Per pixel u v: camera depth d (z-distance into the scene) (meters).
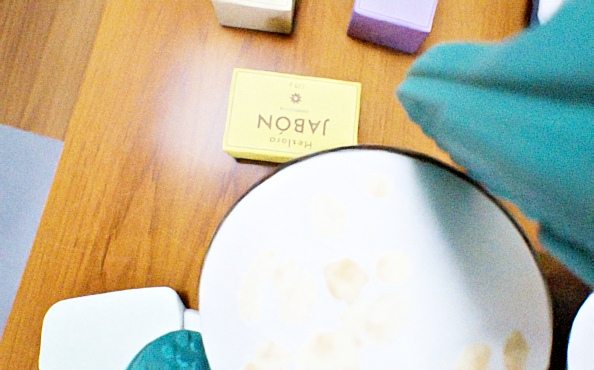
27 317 0.213
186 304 0.219
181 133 0.233
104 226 0.222
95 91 0.234
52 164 0.413
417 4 0.222
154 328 0.202
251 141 0.203
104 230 0.222
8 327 0.211
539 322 0.053
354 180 0.055
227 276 0.057
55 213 0.222
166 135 0.233
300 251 0.051
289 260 0.050
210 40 0.243
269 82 0.209
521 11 0.260
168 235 0.224
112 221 0.223
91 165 0.227
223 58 0.242
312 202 0.053
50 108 1.005
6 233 0.400
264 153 0.203
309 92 0.209
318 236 0.050
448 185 0.055
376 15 0.219
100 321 0.203
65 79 1.019
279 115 0.206
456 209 0.052
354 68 0.247
